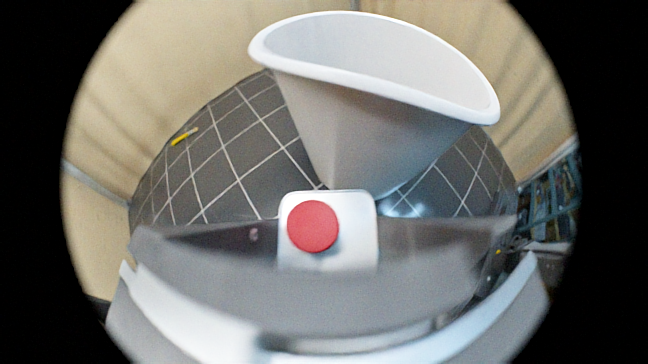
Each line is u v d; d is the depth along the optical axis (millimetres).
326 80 65
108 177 175
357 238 106
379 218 101
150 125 320
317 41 193
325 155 181
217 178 348
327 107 102
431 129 86
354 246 104
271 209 313
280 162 350
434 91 199
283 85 116
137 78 133
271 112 410
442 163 326
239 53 404
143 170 383
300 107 125
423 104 56
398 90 57
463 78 121
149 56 120
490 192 283
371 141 116
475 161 322
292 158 351
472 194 290
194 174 359
